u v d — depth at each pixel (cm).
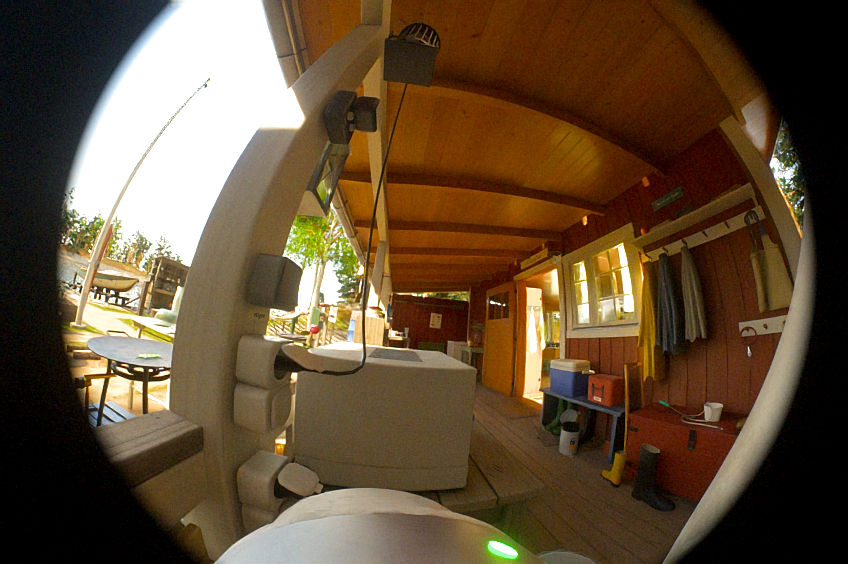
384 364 30.1
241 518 11.2
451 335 569.3
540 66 70.0
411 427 28.0
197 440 11.3
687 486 40.7
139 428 6.8
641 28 38.0
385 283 325.3
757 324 47.2
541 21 49.5
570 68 67.8
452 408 29.9
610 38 48.0
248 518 11.0
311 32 49.8
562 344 228.0
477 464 34.9
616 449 101.2
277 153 23.2
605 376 140.3
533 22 50.6
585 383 163.8
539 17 48.1
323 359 28.4
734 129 52.4
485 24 54.2
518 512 24.9
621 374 143.0
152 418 8.9
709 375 71.3
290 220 28.7
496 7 46.8
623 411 106.8
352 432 26.1
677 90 57.6
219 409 14.1
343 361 28.9
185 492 7.3
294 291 24.3
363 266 199.8
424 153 130.5
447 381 31.0
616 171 136.6
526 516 67.8
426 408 29.3
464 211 207.6
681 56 40.1
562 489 84.5
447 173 151.6
